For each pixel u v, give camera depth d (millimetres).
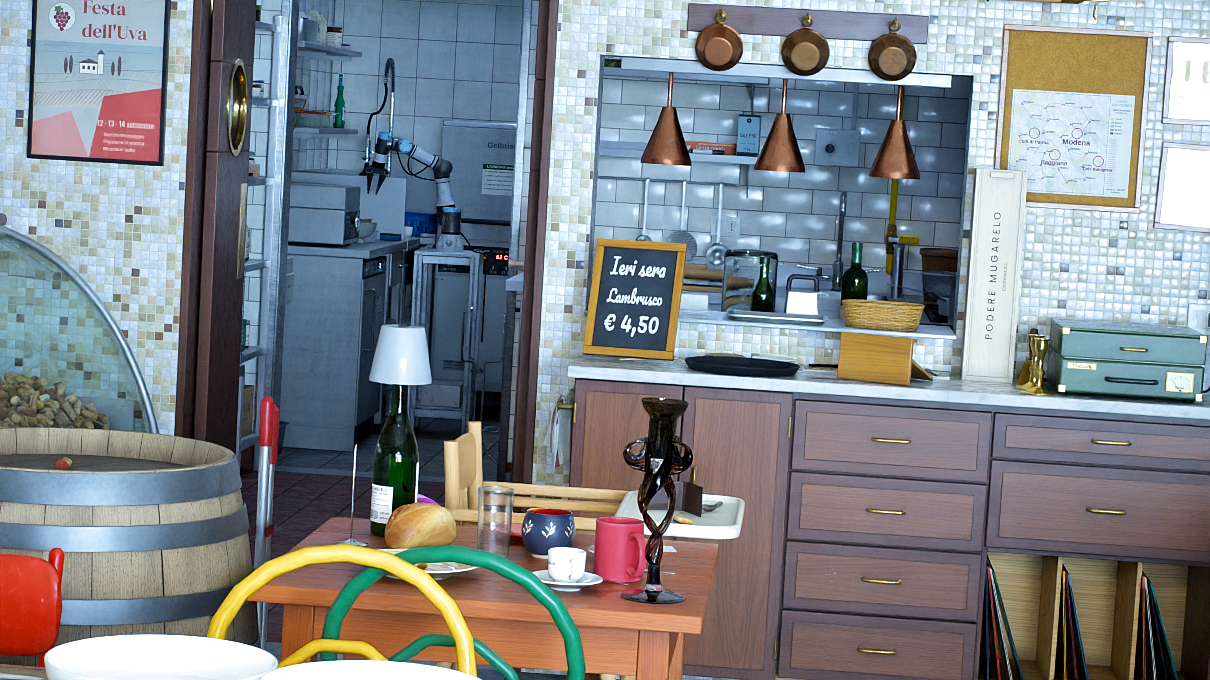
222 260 7212
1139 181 6739
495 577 4191
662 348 6607
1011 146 6764
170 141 6966
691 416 6447
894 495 6418
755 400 6430
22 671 3314
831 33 6776
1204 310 6761
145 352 7020
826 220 10319
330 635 3830
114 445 4597
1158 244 6767
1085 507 6380
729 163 10333
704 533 4740
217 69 7042
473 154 12635
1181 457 6350
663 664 4016
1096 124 6741
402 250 12282
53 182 7003
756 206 10338
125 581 4087
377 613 4048
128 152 6961
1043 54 6738
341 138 13382
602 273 6695
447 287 12710
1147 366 6389
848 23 6770
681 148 6889
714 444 6445
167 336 7011
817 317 6916
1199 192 6731
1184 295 6772
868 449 6414
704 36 6752
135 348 7022
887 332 6735
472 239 12670
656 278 6668
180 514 4160
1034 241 6794
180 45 6942
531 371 6933
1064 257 6790
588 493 5154
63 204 7006
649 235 10384
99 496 4082
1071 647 6499
